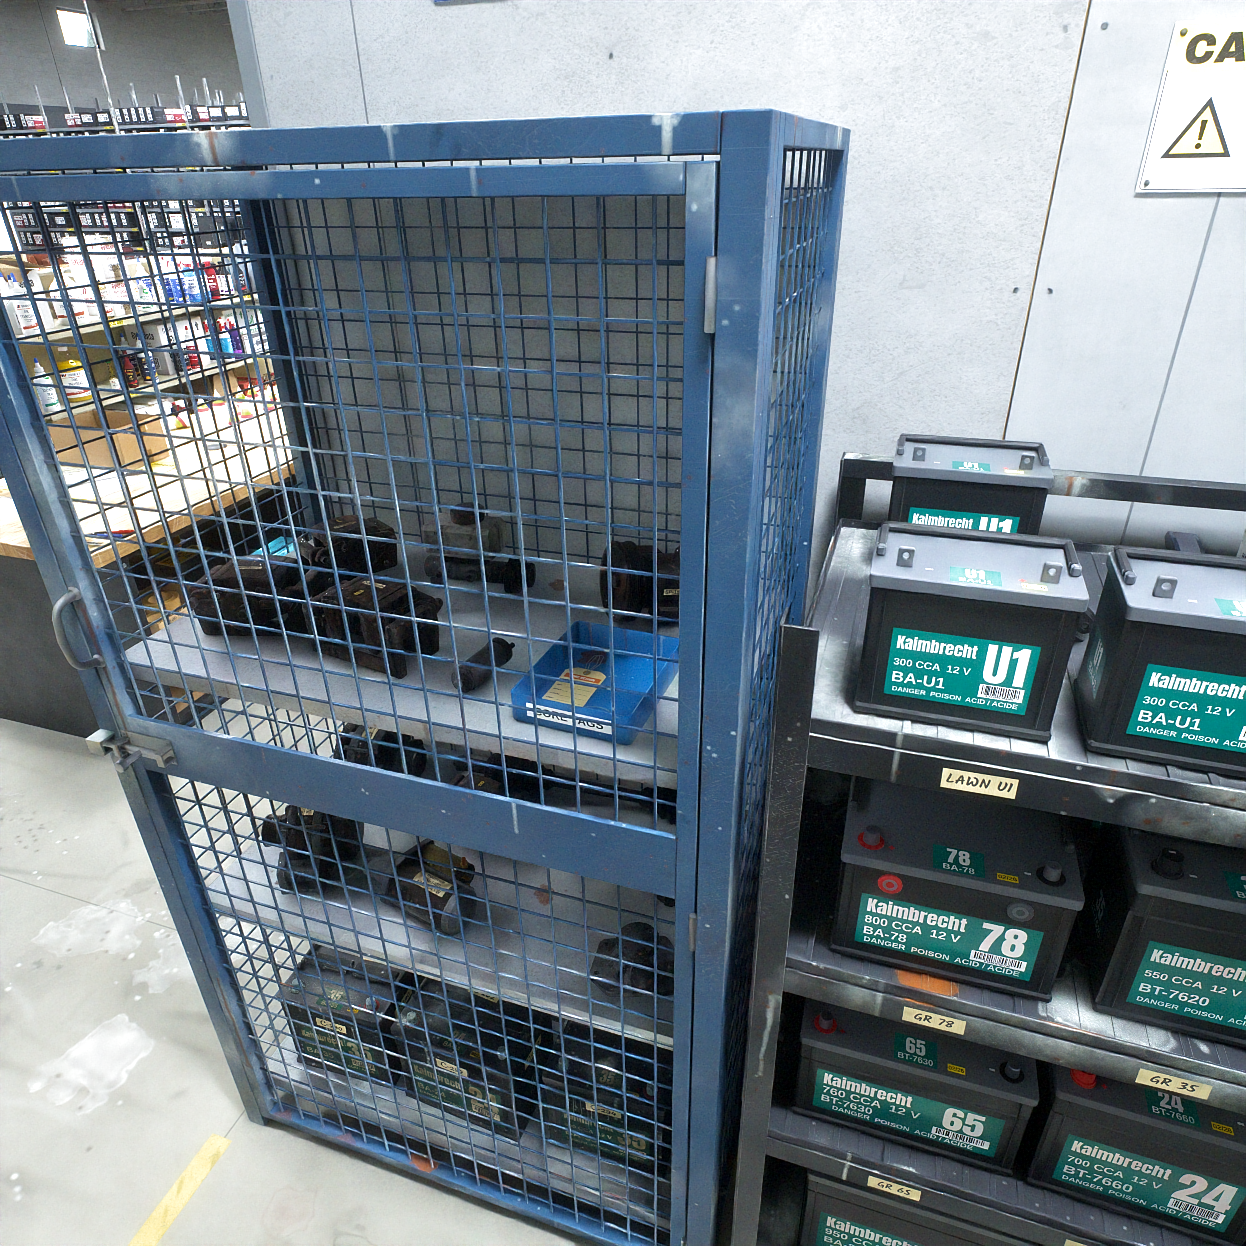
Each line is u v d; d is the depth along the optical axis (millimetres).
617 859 1062
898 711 892
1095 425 1216
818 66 1129
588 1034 1575
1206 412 1165
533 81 1252
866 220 1193
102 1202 1646
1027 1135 1193
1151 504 1240
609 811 1694
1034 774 825
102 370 5380
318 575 1339
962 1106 1137
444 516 1425
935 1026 1019
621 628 1238
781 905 1006
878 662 877
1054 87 1059
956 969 1021
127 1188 1668
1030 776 827
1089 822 1218
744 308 711
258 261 1454
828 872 1193
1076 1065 975
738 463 774
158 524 2635
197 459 3223
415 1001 1654
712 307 712
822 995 1059
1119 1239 1088
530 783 1704
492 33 1240
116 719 1277
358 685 1086
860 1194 1289
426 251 1426
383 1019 1631
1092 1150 1092
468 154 727
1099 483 1195
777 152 678
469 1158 1569
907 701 886
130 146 830
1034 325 1184
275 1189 1661
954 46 1073
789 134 717
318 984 1692
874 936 1037
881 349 1264
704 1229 1391
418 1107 1537
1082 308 1157
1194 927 896
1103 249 1119
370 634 1200
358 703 1157
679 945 1097
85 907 2310
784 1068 1317
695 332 733
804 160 1184
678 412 1411
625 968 1305
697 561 834
